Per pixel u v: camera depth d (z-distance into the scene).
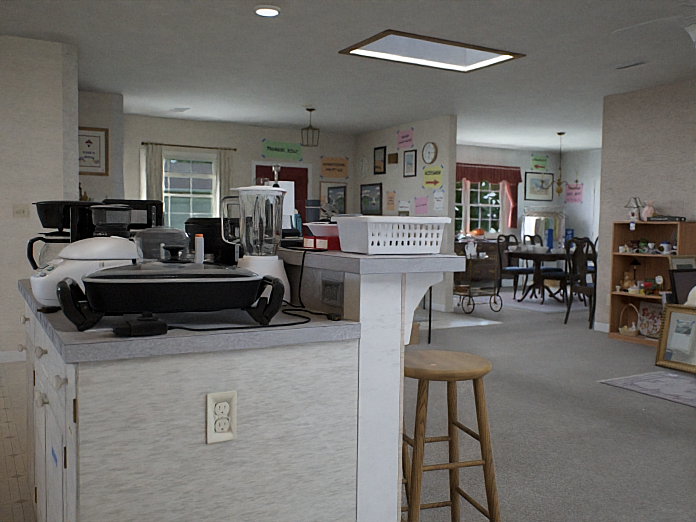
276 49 5.532
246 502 1.557
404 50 5.826
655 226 6.758
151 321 1.434
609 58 5.666
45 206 2.448
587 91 7.068
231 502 1.538
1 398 4.281
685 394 4.611
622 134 7.117
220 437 1.510
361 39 5.193
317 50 5.545
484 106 8.055
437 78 6.544
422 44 5.916
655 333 6.617
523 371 5.298
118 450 1.405
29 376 2.479
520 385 4.833
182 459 1.475
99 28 4.998
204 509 1.507
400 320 1.742
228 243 2.101
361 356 1.689
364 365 1.695
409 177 9.478
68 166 5.503
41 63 5.360
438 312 8.756
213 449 1.509
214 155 9.674
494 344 6.474
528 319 8.229
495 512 2.016
